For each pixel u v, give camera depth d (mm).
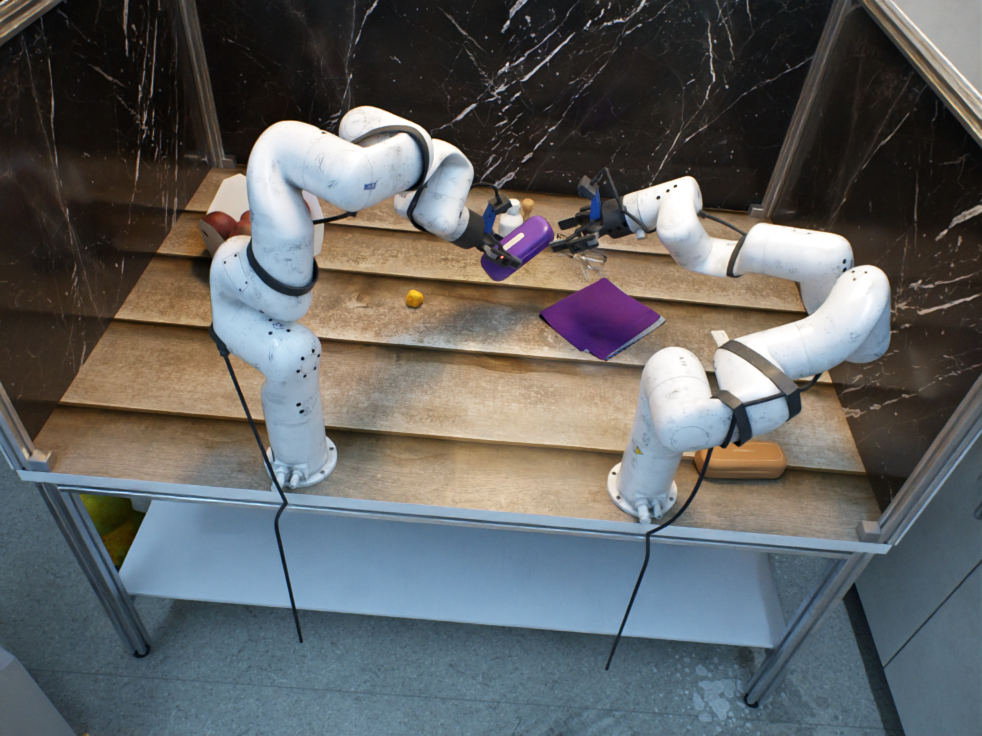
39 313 1348
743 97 1904
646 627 1718
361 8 1802
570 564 1820
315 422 1277
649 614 1742
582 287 1815
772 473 1415
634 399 1558
